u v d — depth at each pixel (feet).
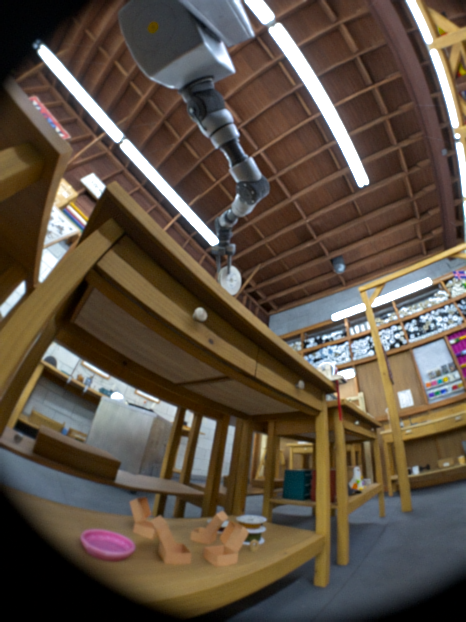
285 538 1.542
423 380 9.807
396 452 4.859
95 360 2.199
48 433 1.539
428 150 9.949
